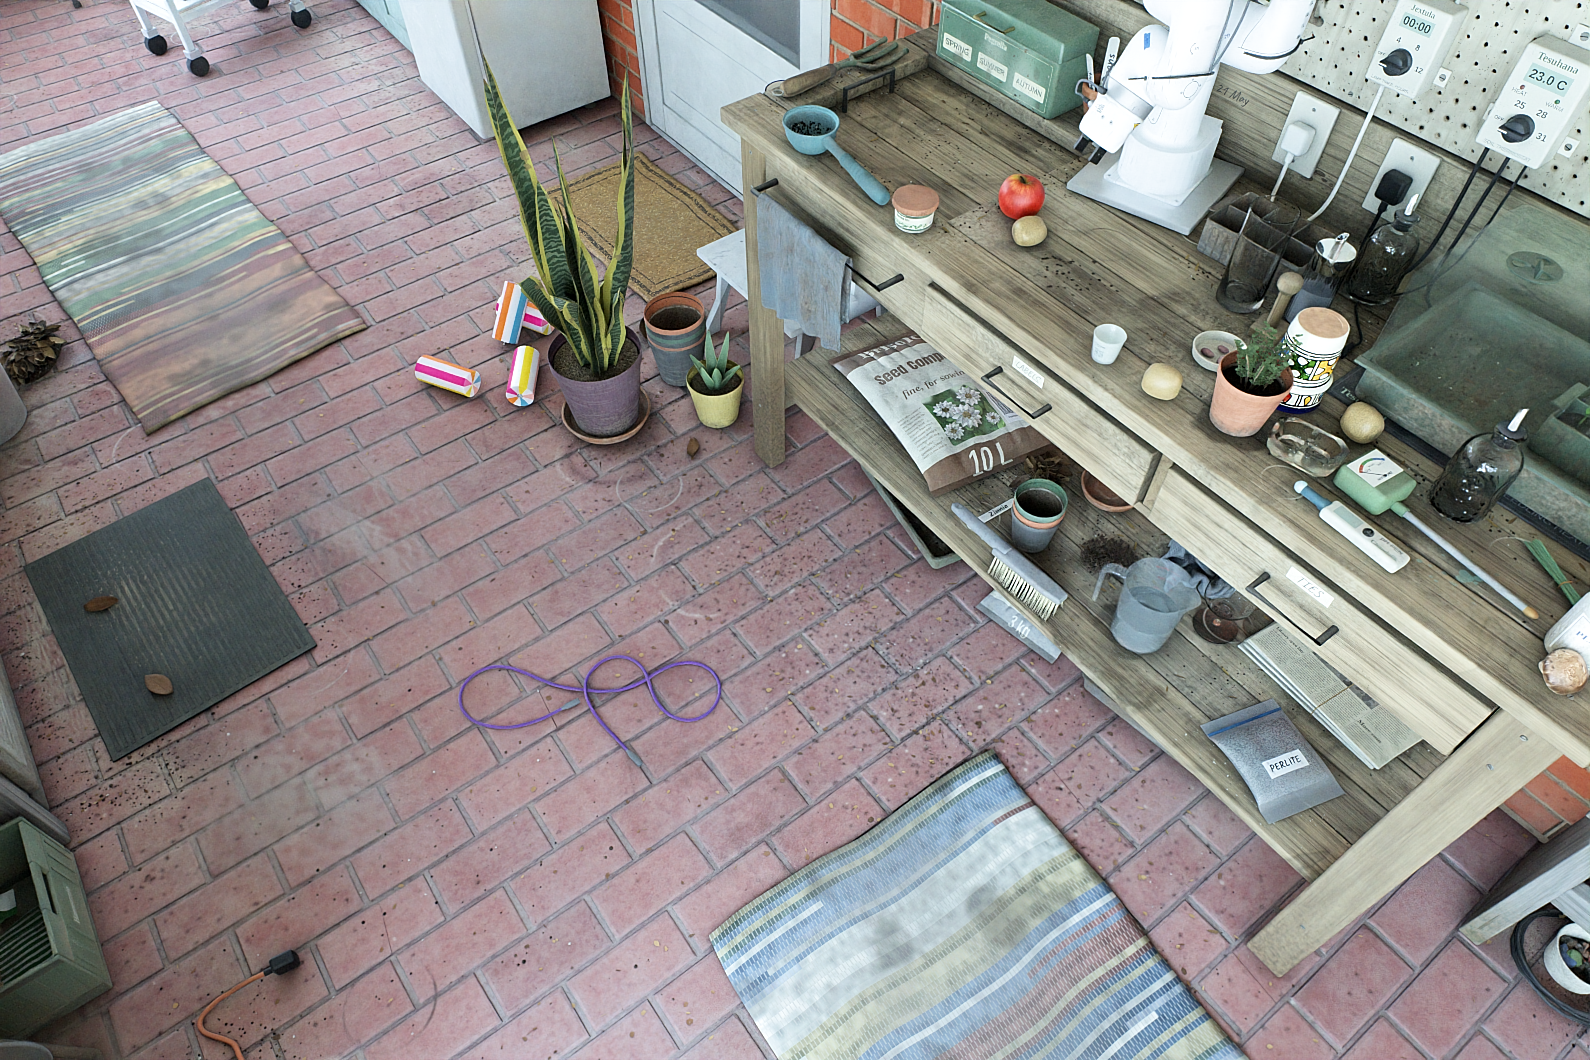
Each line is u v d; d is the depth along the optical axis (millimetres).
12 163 3316
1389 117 1459
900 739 2033
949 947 1782
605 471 2480
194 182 3240
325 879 1873
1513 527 1221
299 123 3462
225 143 3391
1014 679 2114
